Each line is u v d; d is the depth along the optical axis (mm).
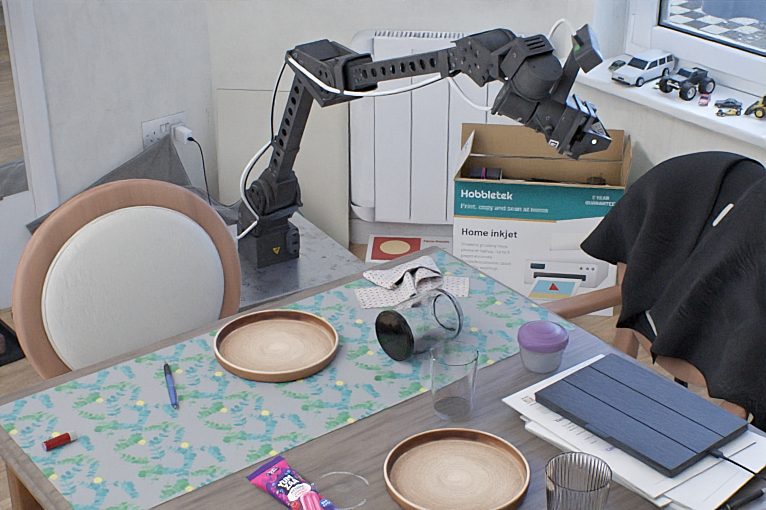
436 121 3851
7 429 1955
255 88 3970
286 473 1800
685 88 3461
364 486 1828
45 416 1984
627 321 2494
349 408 1996
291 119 2426
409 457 1875
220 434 1938
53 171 3724
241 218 2645
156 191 2318
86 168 3812
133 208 2292
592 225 3623
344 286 2338
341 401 2013
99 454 1897
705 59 3575
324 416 1978
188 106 3955
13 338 3626
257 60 3929
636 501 1796
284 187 2553
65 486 1831
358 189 3982
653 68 3596
